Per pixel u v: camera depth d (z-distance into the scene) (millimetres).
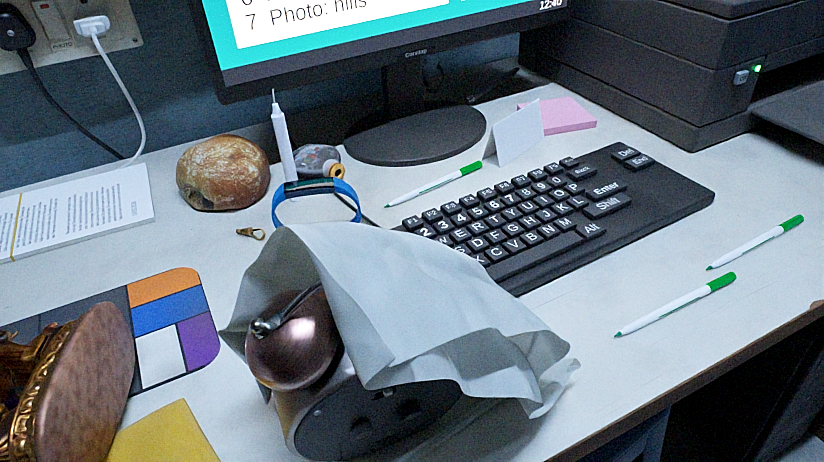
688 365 406
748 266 484
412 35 619
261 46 549
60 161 708
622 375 402
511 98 774
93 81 677
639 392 390
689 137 626
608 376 402
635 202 540
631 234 507
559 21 706
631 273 485
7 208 606
